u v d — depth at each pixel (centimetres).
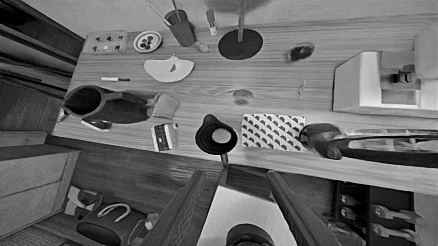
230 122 38.9
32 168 108.3
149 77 47.4
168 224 6.8
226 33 44.5
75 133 49.5
